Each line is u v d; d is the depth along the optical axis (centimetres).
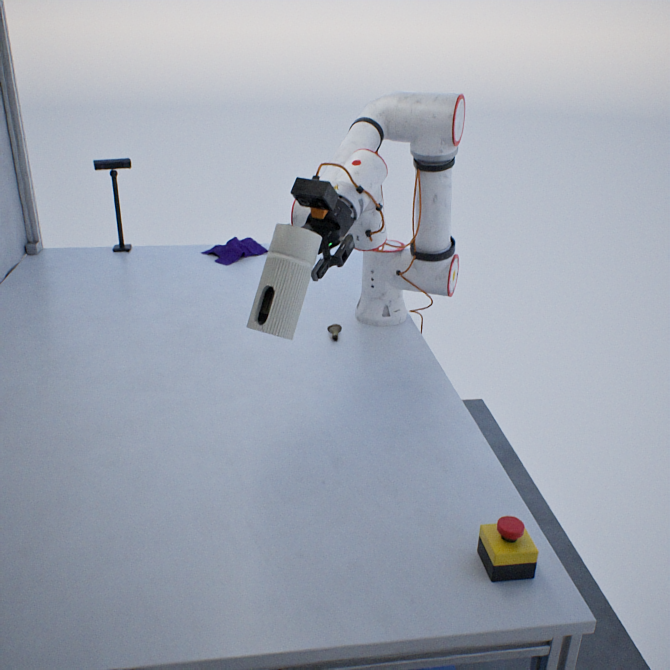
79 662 87.6
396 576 102.4
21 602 96.5
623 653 178.7
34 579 100.5
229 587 99.8
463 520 114.4
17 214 235.4
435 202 167.2
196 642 90.8
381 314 187.9
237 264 236.0
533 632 94.6
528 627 94.1
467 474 126.3
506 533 100.4
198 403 148.4
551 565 105.1
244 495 119.5
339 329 182.2
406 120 156.1
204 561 104.6
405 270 178.1
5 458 128.4
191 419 142.3
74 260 236.8
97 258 239.3
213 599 97.6
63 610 95.3
